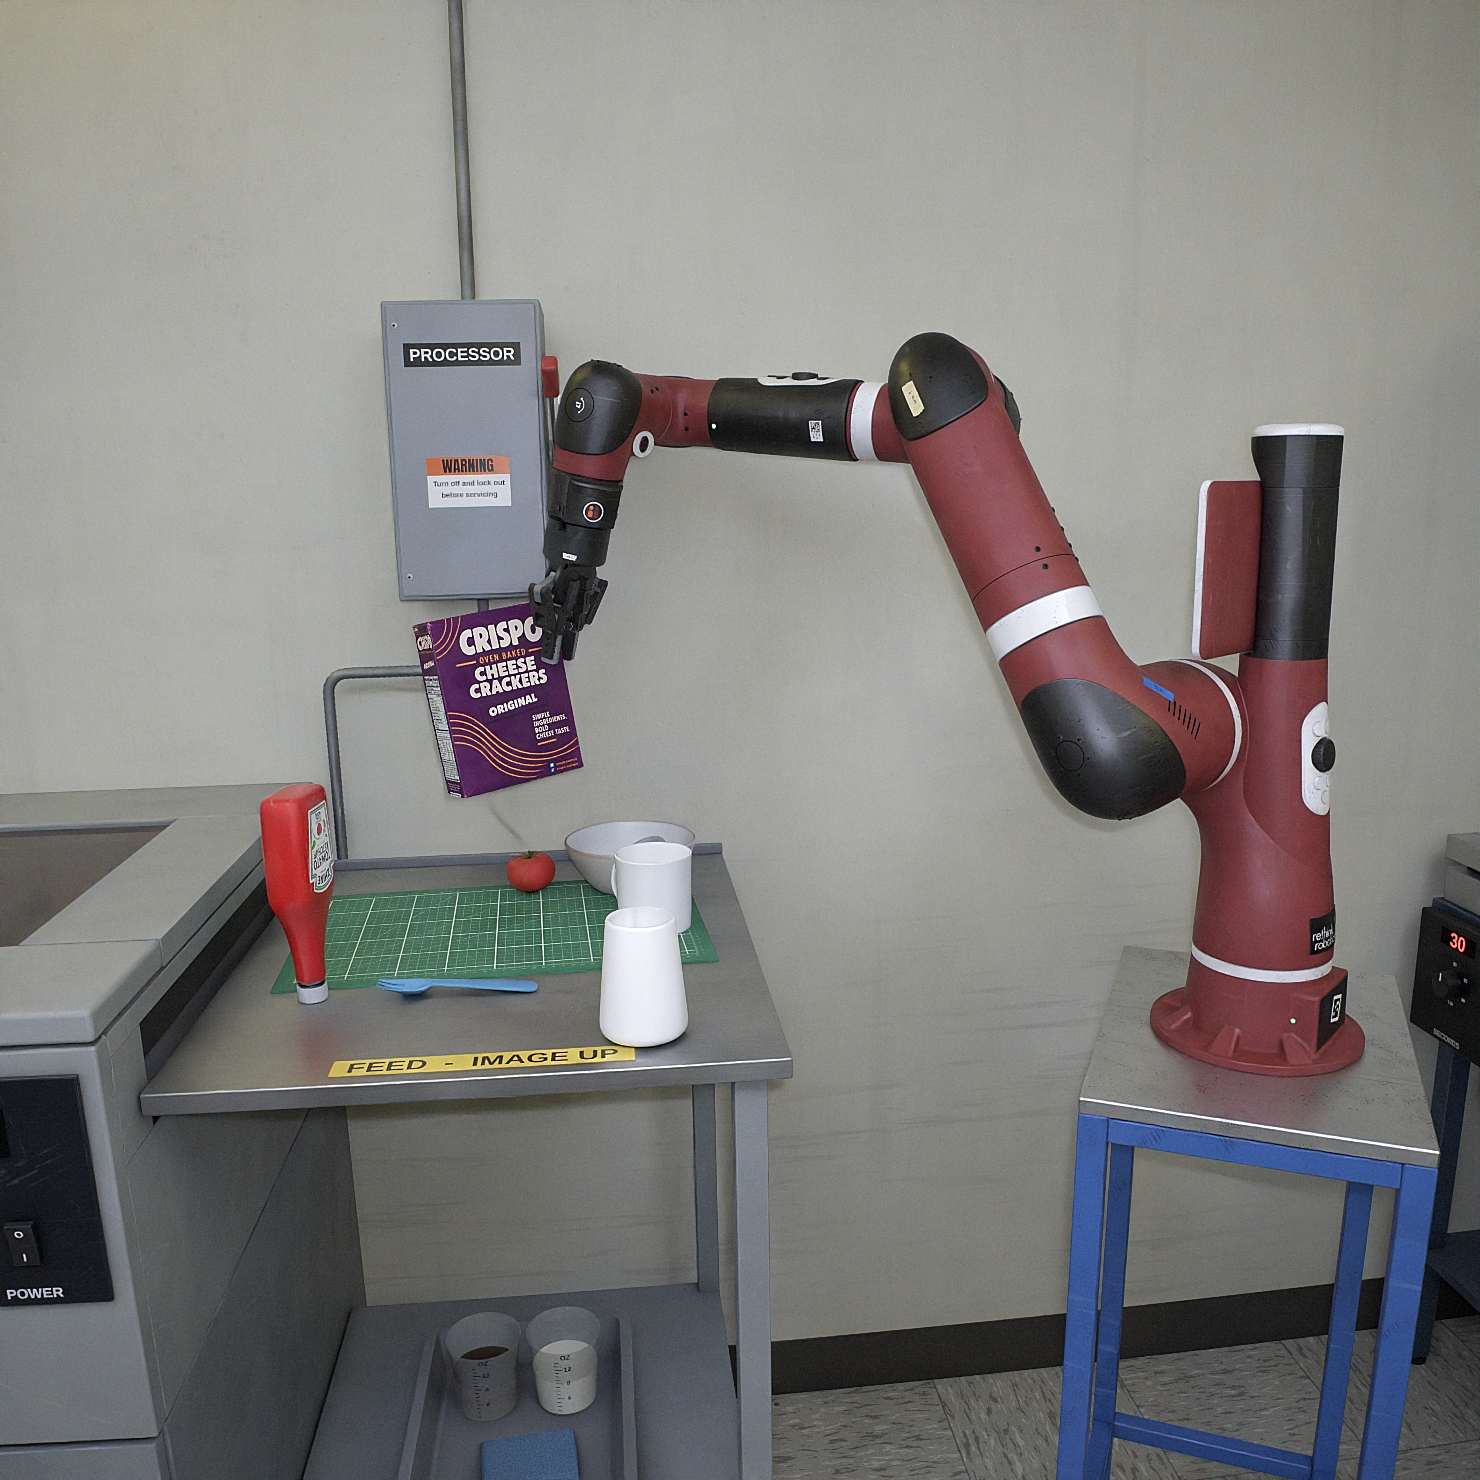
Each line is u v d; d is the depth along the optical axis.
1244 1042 1.200
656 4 1.536
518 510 1.519
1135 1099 1.128
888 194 1.614
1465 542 1.799
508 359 1.482
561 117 1.552
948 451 1.164
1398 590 1.803
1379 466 1.761
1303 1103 1.110
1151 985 1.387
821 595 1.712
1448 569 1.805
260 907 1.395
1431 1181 1.026
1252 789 1.186
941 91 1.594
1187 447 1.725
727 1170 1.874
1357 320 1.715
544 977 1.244
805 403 1.404
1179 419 1.716
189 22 1.482
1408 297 1.716
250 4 1.486
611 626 1.690
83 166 1.502
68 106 1.486
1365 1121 1.075
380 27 1.507
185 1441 1.064
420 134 1.538
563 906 1.451
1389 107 1.659
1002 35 1.588
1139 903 1.858
